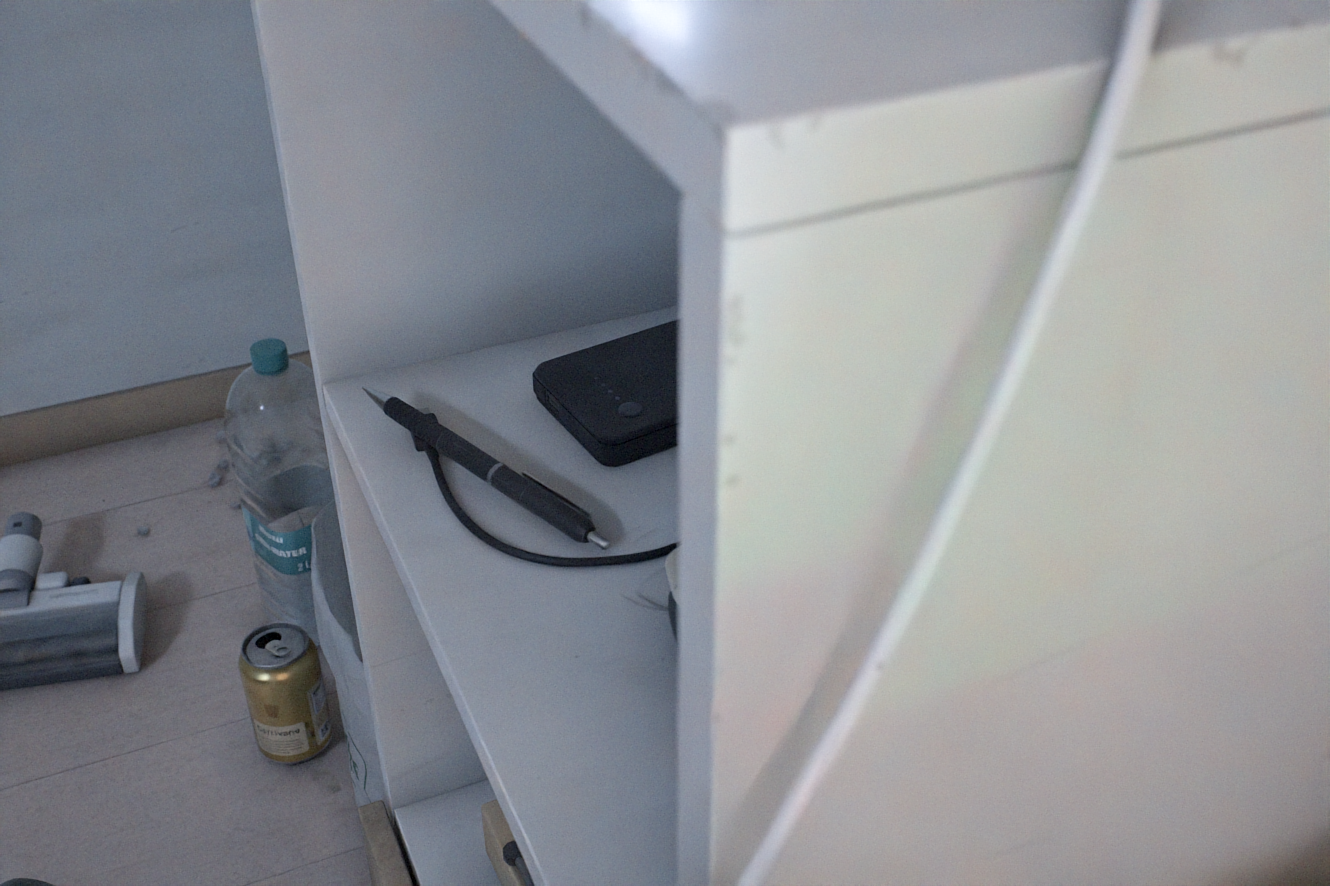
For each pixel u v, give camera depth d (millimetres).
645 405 602
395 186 607
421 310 644
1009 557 248
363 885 1162
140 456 1636
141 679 1350
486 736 473
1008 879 309
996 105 194
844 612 239
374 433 613
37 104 1435
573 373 622
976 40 204
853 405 213
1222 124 213
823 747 233
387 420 620
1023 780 290
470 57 589
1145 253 221
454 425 617
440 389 640
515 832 453
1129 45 195
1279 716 319
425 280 637
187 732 1296
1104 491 249
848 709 229
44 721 1307
